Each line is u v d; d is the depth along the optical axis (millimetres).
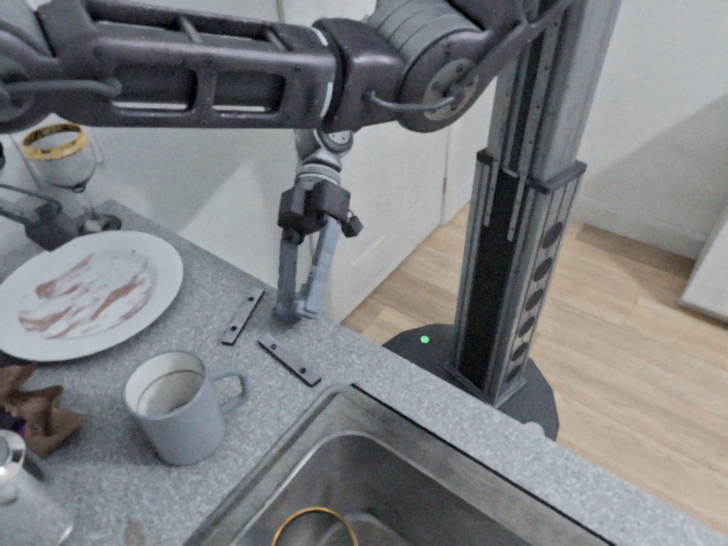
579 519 490
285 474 528
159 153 974
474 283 1139
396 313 1903
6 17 256
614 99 1914
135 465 543
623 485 513
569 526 482
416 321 1871
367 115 409
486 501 502
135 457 549
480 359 1259
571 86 763
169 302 685
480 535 524
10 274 768
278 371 625
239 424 574
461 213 2339
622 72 1847
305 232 716
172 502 513
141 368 520
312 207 654
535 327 1199
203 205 1112
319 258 632
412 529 614
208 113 341
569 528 481
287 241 702
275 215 1323
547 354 1746
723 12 1591
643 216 2097
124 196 949
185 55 307
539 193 882
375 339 1815
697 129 1810
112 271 759
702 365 1697
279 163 1257
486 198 986
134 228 842
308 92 368
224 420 563
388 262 1997
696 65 1706
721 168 1835
